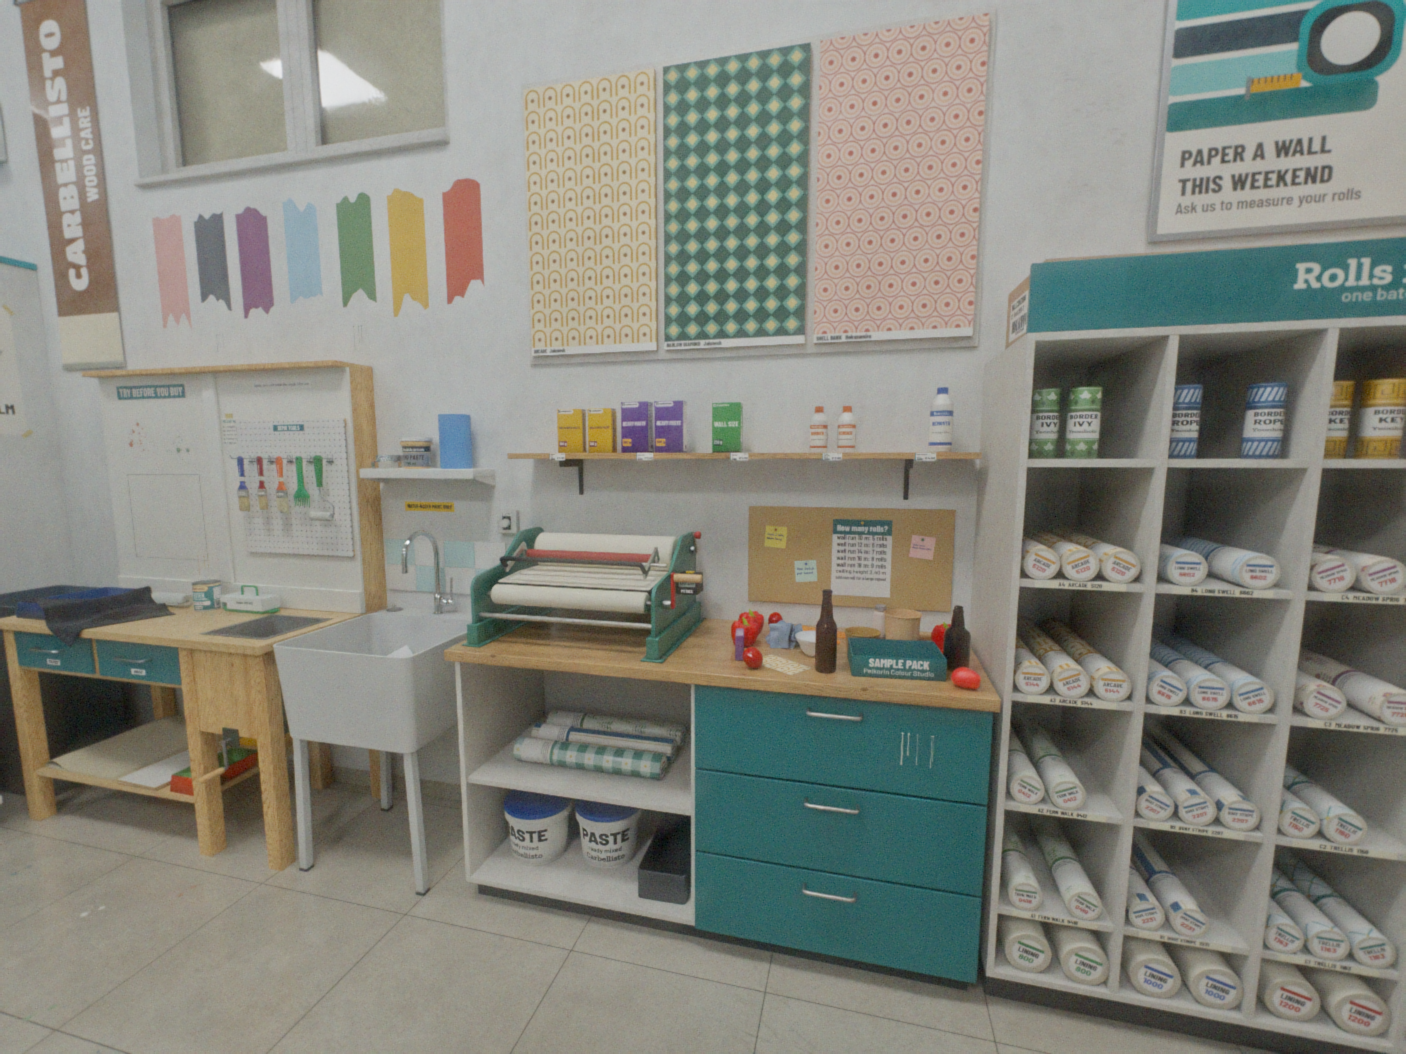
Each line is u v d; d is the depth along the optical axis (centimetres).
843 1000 176.8
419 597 272.2
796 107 207.1
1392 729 143.3
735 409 214.3
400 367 260.7
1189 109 181.9
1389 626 155.0
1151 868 175.5
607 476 243.2
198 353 286.7
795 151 208.9
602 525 246.2
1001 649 167.4
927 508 214.8
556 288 236.0
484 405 253.0
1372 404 140.6
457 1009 174.0
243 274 275.0
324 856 240.6
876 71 199.9
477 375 252.1
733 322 220.8
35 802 263.2
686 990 180.2
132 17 278.6
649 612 245.6
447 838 251.9
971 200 197.5
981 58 192.1
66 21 281.7
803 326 215.0
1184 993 165.0
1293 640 145.2
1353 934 152.2
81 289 298.7
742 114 211.7
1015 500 157.5
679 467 235.4
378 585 271.3
